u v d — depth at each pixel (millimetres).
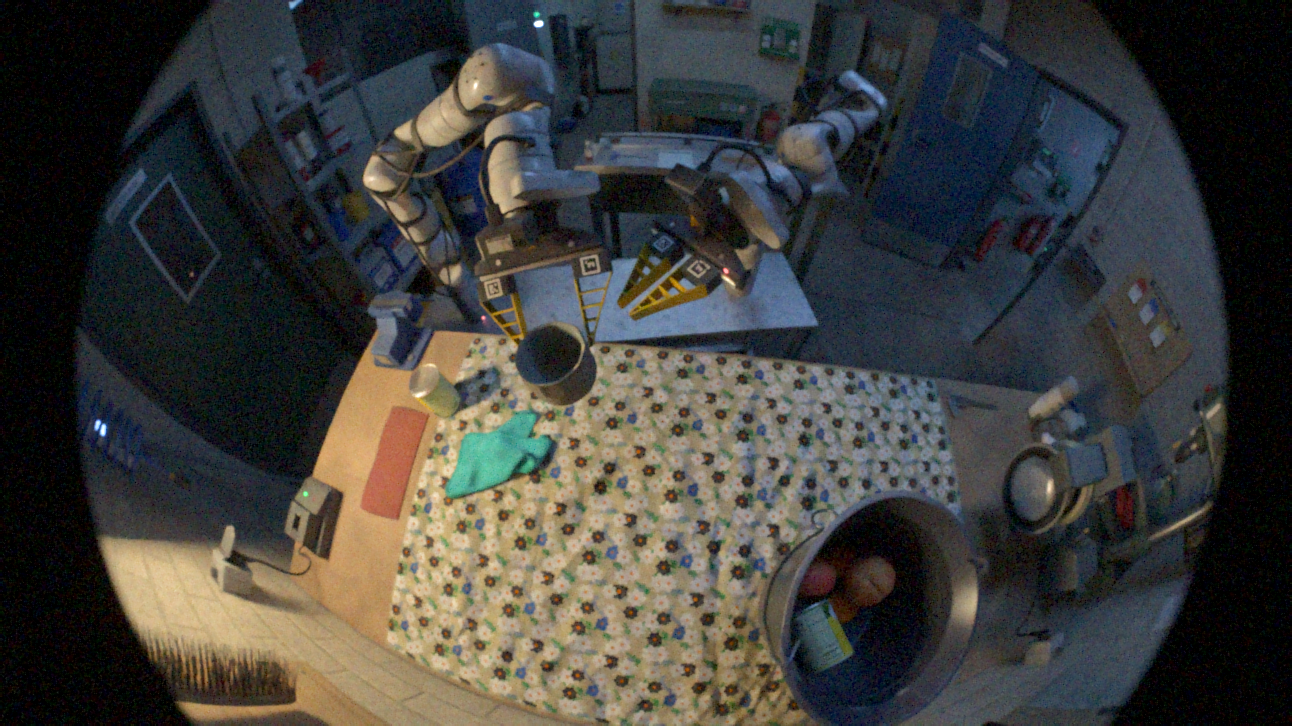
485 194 224
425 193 1559
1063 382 465
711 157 285
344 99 904
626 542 526
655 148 1344
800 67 1880
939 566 322
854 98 409
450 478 564
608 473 589
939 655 236
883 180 2577
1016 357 1410
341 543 480
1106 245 553
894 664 288
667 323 994
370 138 938
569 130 3656
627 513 552
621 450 612
